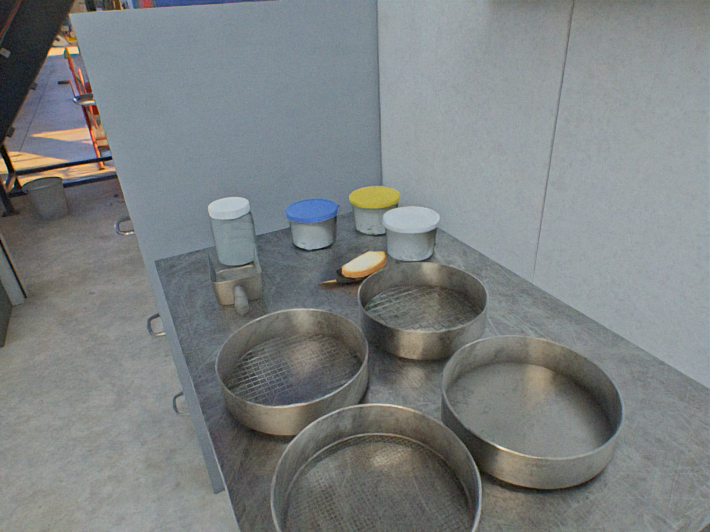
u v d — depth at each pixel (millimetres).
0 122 3476
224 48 984
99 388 1946
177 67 960
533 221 843
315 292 890
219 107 1028
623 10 607
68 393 1929
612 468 537
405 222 957
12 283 2487
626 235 688
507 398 622
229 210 936
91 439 1716
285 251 1040
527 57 760
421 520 496
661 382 648
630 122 638
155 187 1036
